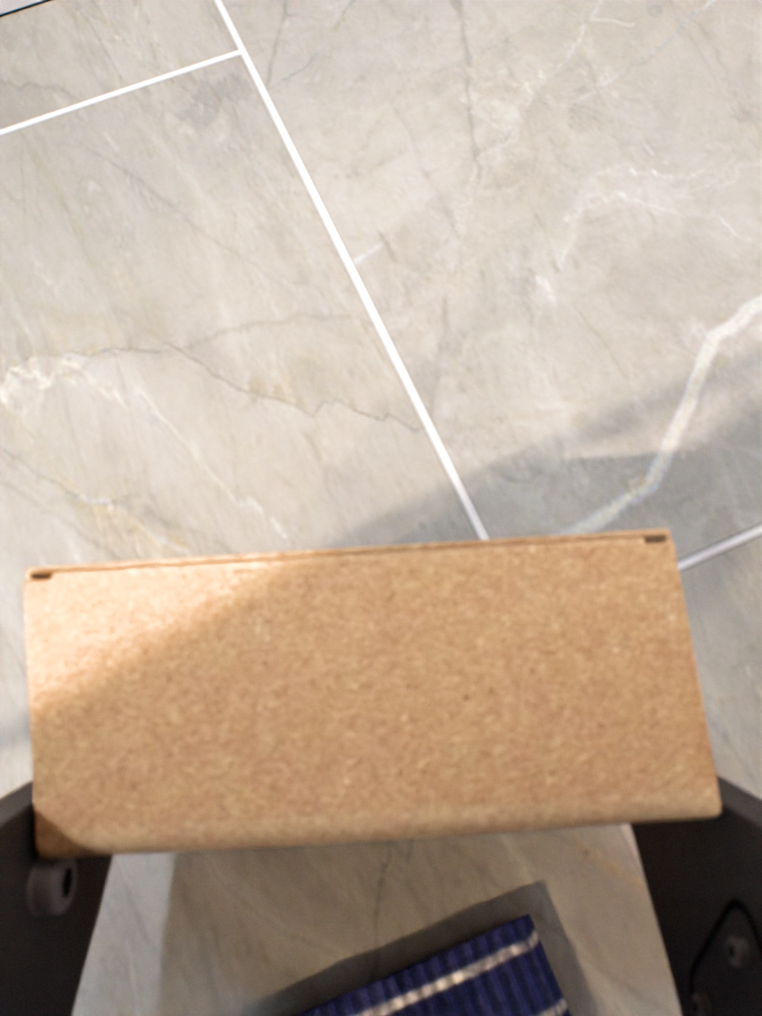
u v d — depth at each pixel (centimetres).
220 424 17.2
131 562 8.9
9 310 18.3
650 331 17.8
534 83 20.3
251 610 8.7
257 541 16.3
